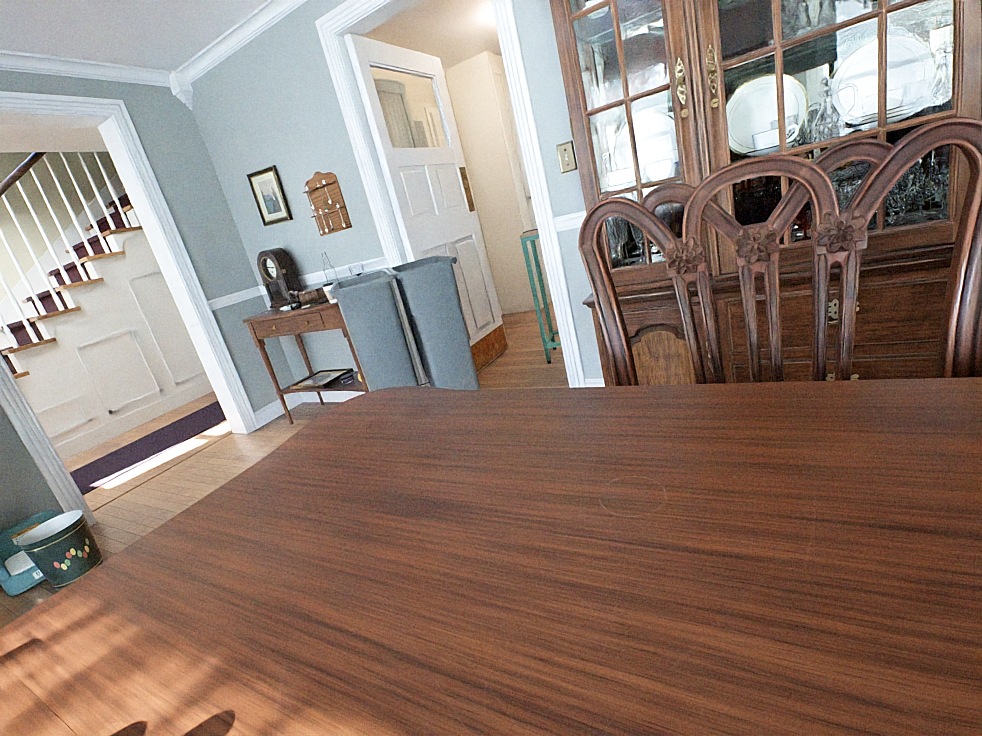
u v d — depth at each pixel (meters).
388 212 2.558
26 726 0.309
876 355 1.342
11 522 2.145
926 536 0.280
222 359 3.031
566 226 2.103
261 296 3.315
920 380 0.437
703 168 1.384
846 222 0.628
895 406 0.409
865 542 0.286
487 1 2.965
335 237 2.791
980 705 0.195
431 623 0.310
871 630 0.237
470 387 2.147
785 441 0.401
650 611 0.278
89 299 3.846
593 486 0.408
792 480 0.353
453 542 0.383
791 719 0.209
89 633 0.385
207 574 0.423
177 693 0.306
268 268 2.979
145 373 4.166
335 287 2.163
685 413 0.487
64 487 2.304
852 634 0.237
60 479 2.293
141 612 0.395
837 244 0.637
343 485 0.521
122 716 0.299
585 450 0.467
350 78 2.367
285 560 0.415
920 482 0.321
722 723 0.214
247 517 0.505
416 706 0.258
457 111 4.174
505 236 4.406
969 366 0.569
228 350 3.083
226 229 3.120
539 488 0.425
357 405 0.769
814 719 0.207
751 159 0.686
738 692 0.225
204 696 0.298
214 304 3.010
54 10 1.987
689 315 0.740
